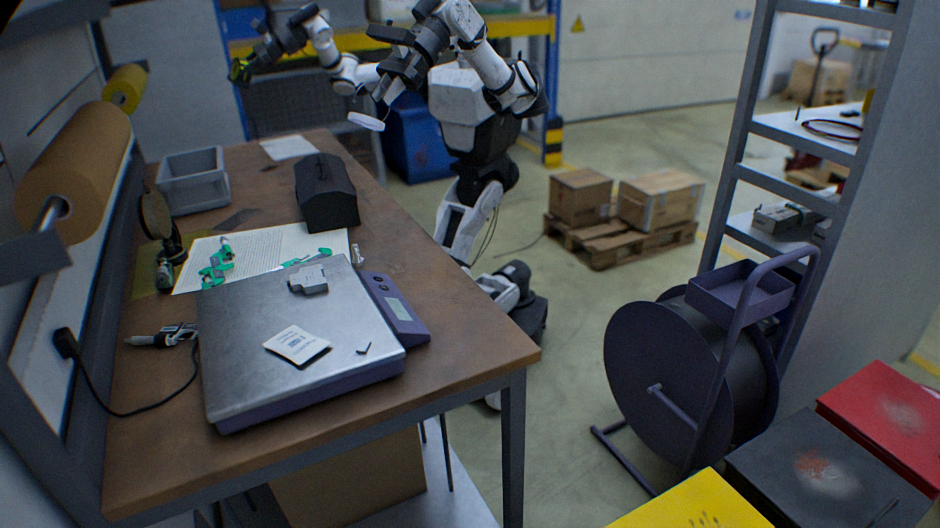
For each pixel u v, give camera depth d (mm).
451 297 1102
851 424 1147
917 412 1167
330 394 829
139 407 828
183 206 1457
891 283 1589
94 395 762
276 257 1249
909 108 1063
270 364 817
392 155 4159
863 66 7921
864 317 1610
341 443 832
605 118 5704
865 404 1195
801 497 988
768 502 998
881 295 1593
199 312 937
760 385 1412
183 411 823
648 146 4867
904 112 1060
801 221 1524
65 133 729
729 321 1213
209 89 2025
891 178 1191
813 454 1076
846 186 1136
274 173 1747
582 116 5517
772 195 3907
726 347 1218
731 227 1527
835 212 1181
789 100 6827
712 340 1385
